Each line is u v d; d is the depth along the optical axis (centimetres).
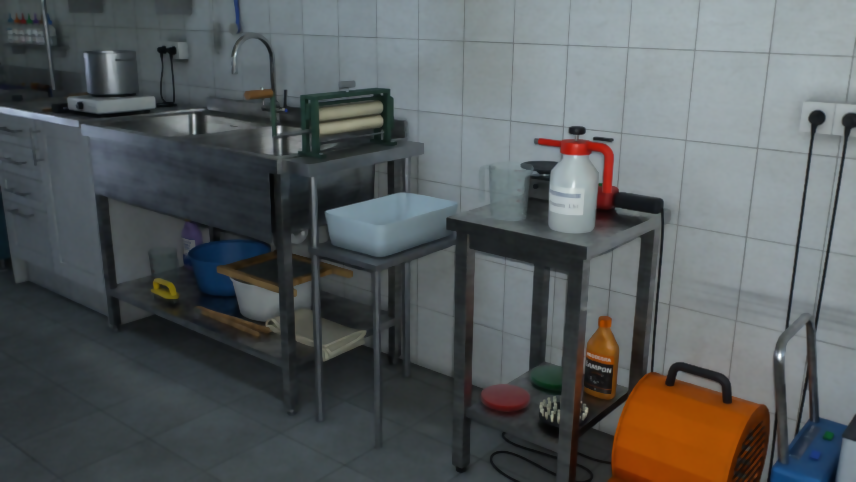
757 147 217.3
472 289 229.2
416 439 263.4
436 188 292.5
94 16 414.6
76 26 428.0
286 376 274.5
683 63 225.2
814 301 216.4
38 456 251.5
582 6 240.9
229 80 355.4
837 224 208.6
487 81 268.4
